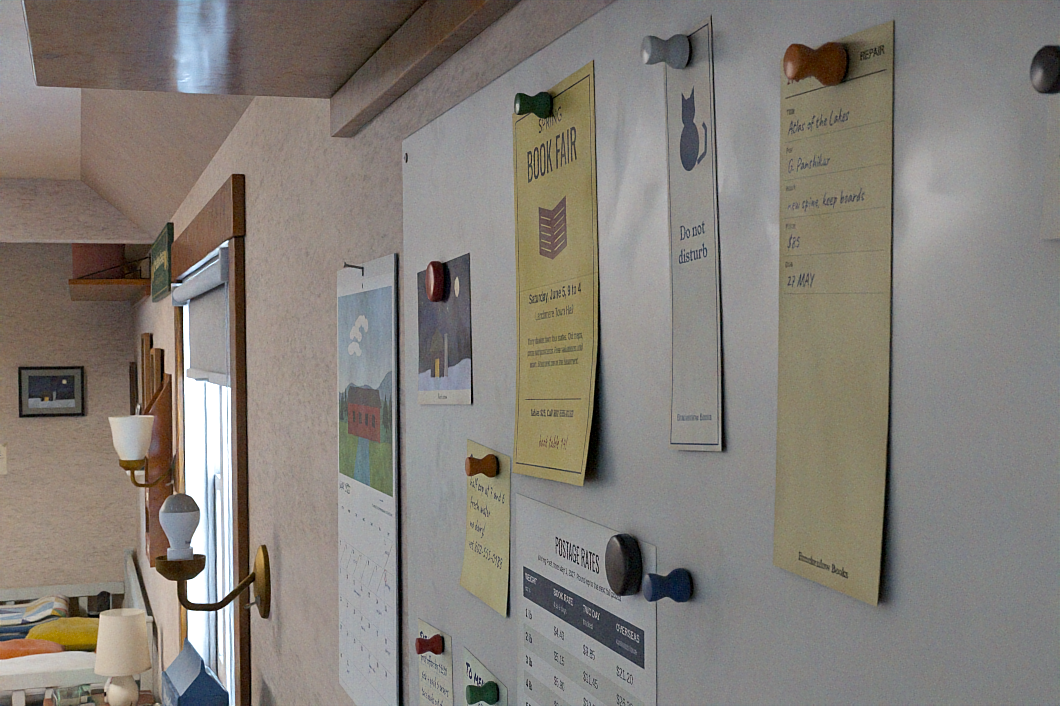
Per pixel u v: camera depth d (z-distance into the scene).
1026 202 0.389
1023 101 0.389
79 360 7.077
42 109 3.458
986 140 0.405
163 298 4.573
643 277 0.653
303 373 1.731
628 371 0.673
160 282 4.363
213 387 3.736
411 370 1.113
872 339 0.464
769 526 0.537
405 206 1.125
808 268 0.504
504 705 0.878
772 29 0.529
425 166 1.059
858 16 0.471
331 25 1.095
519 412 0.831
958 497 0.421
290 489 1.853
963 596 0.419
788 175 0.518
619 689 0.689
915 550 0.443
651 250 0.644
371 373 1.300
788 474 0.519
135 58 1.210
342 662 1.456
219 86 1.343
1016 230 0.393
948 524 0.426
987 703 0.409
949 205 0.423
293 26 1.097
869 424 0.466
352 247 1.409
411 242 1.107
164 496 4.212
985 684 0.410
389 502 1.228
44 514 7.030
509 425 0.861
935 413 0.432
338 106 1.361
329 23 1.088
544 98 0.770
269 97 1.997
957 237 0.420
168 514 2.049
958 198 0.419
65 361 7.056
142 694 5.099
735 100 0.559
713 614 0.586
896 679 0.455
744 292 0.554
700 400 0.590
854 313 0.475
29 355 7.004
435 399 1.031
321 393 1.604
